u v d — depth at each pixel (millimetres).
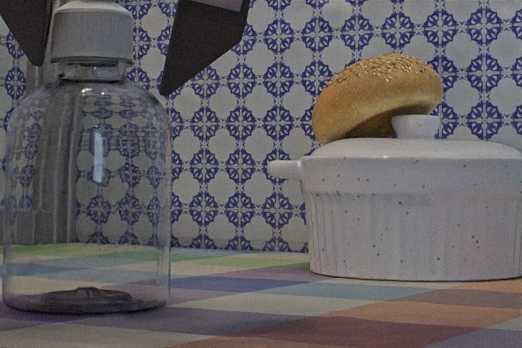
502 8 807
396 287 593
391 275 627
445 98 821
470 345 393
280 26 883
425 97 686
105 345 386
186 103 915
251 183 884
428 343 397
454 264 626
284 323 446
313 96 866
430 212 624
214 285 594
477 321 458
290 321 452
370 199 630
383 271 629
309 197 665
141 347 382
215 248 893
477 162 627
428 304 514
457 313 484
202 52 476
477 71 812
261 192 879
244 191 886
